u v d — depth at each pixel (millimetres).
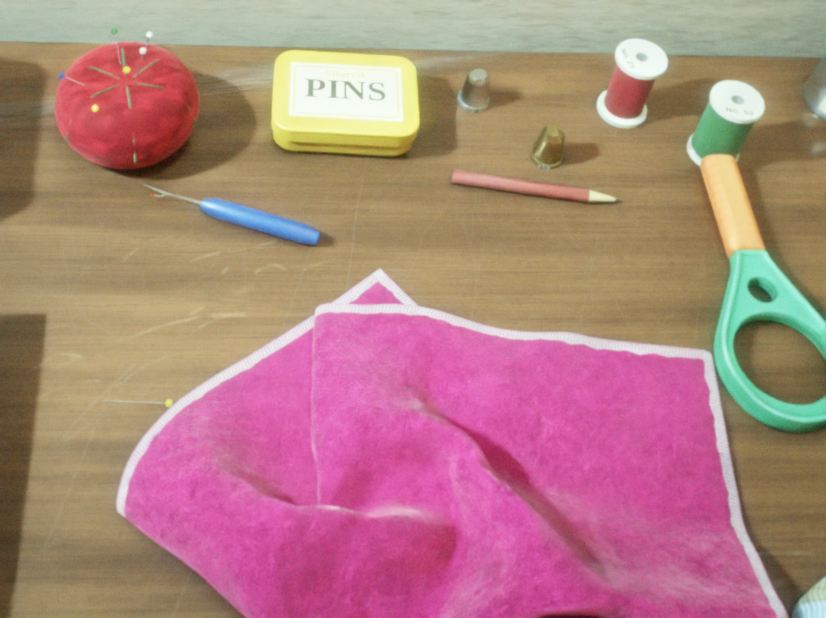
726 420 543
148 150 594
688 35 730
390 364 534
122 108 591
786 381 559
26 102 643
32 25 695
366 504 495
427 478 503
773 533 507
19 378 529
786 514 513
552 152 632
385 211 611
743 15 719
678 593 457
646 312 580
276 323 559
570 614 444
